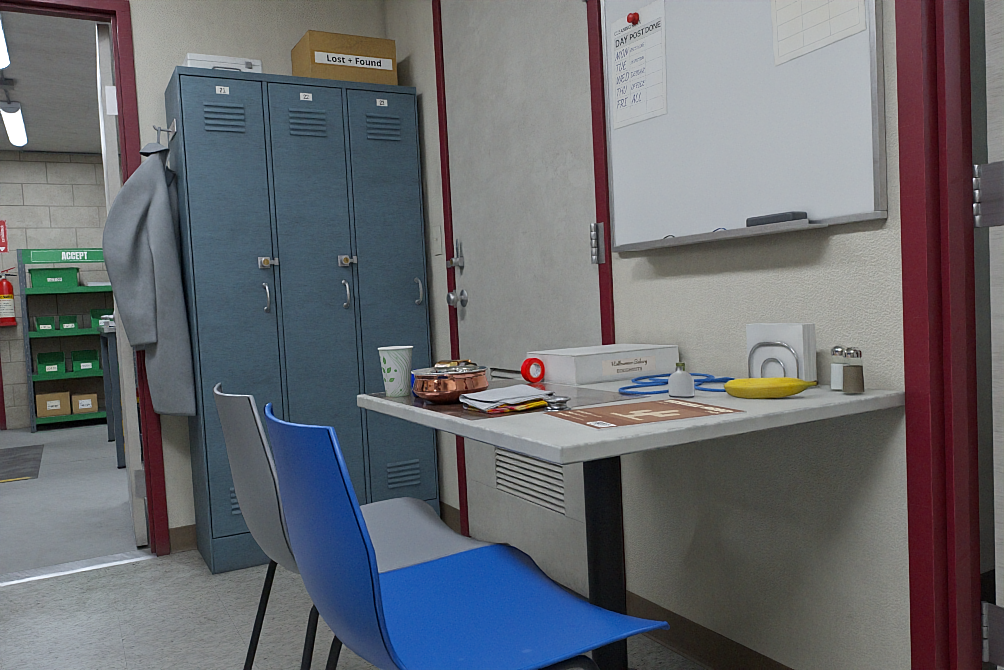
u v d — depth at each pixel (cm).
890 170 145.2
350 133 309.1
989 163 143.2
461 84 293.6
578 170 231.8
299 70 320.0
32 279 693.6
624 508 223.7
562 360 186.6
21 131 620.4
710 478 192.4
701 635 198.6
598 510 163.2
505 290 275.3
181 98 279.9
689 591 202.0
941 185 139.8
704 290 189.6
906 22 139.2
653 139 199.2
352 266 311.0
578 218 233.5
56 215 733.7
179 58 314.0
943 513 142.9
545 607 126.0
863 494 155.0
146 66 308.3
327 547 100.1
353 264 311.0
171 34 312.4
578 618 119.6
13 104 559.5
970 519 147.0
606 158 219.2
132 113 305.2
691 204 188.9
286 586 271.8
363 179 312.0
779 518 174.2
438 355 329.2
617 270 218.9
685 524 201.5
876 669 155.2
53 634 240.1
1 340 715.0
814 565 166.7
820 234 159.5
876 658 155.0
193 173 281.7
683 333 197.2
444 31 302.9
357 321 312.3
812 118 157.1
